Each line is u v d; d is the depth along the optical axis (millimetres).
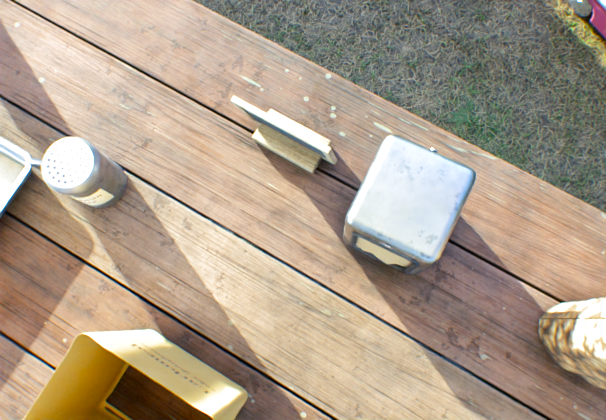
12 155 773
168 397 694
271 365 695
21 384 709
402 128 753
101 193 701
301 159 734
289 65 783
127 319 719
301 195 740
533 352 679
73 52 809
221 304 715
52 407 551
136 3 821
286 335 702
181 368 605
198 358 702
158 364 565
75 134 780
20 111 794
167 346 672
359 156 748
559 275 697
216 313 713
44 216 757
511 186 726
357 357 691
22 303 732
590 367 579
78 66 804
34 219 757
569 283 694
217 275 724
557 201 718
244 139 763
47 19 831
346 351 693
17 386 708
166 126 774
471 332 688
